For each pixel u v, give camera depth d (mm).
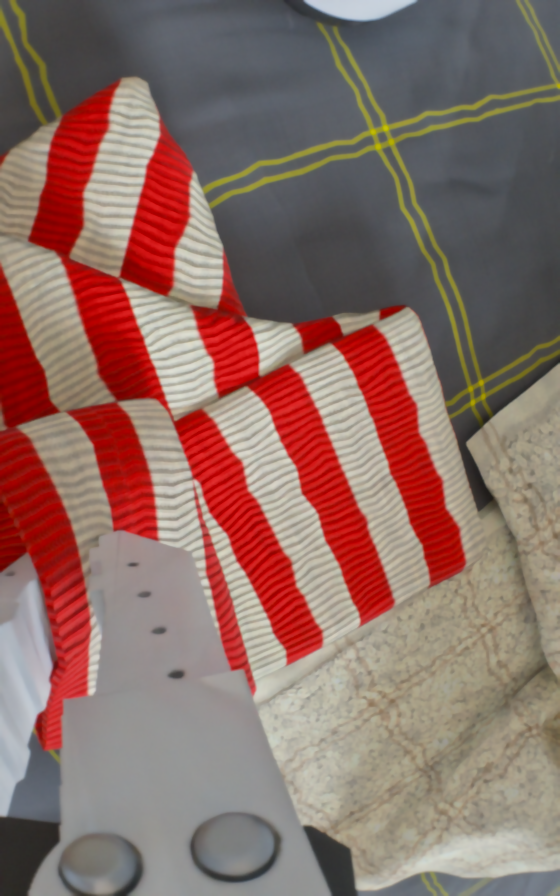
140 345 124
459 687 180
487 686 184
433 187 152
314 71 137
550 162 163
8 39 111
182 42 125
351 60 139
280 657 153
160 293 126
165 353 127
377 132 145
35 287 112
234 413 136
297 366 139
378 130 145
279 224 142
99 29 118
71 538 100
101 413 116
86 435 112
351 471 151
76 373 121
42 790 147
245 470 142
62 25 115
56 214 118
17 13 110
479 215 158
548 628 165
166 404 132
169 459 122
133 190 117
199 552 126
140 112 112
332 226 146
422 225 153
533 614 182
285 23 132
